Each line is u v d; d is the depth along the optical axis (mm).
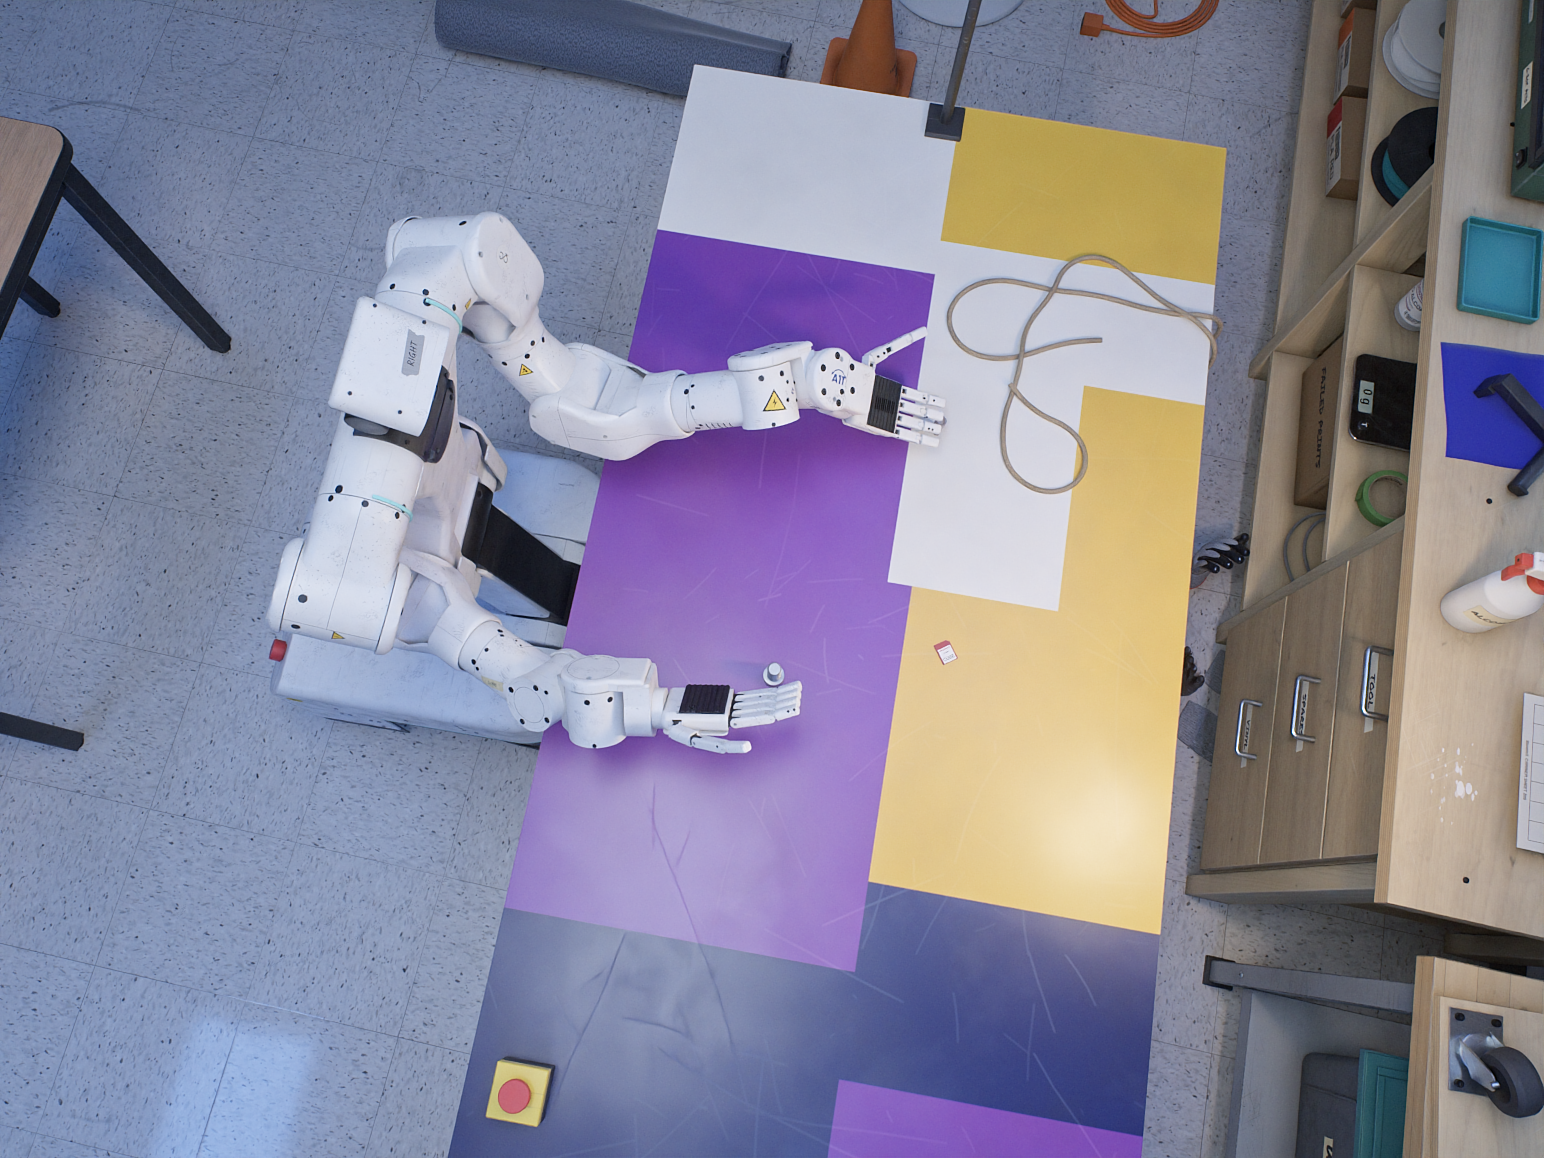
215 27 2925
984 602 1794
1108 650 1777
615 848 1694
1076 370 1895
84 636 2524
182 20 2929
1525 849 1558
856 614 1787
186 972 2351
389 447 1339
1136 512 1834
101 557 2570
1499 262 1778
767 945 1662
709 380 1592
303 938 2370
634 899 1676
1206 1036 2342
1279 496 2487
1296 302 2605
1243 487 2641
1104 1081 1621
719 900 1677
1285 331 2525
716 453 1851
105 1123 2279
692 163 1985
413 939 2372
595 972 1650
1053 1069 1624
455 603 1612
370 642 1358
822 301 1921
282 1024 2328
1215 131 2878
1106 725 1747
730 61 2732
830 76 2845
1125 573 1808
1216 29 2955
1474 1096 1462
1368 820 1694
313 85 2884
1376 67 2341
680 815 1707
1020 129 2009
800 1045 1629
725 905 1675
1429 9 2299
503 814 2438
